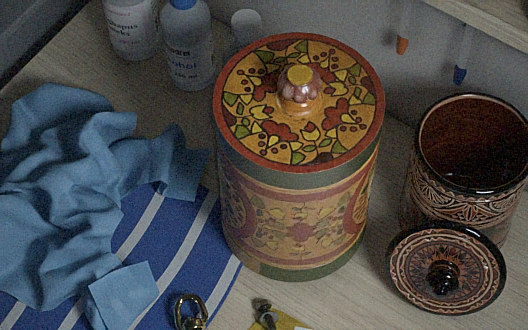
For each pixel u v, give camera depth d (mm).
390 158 1055
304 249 928
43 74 1115
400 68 1014
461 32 918
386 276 955
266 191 852
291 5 1047
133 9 1048
